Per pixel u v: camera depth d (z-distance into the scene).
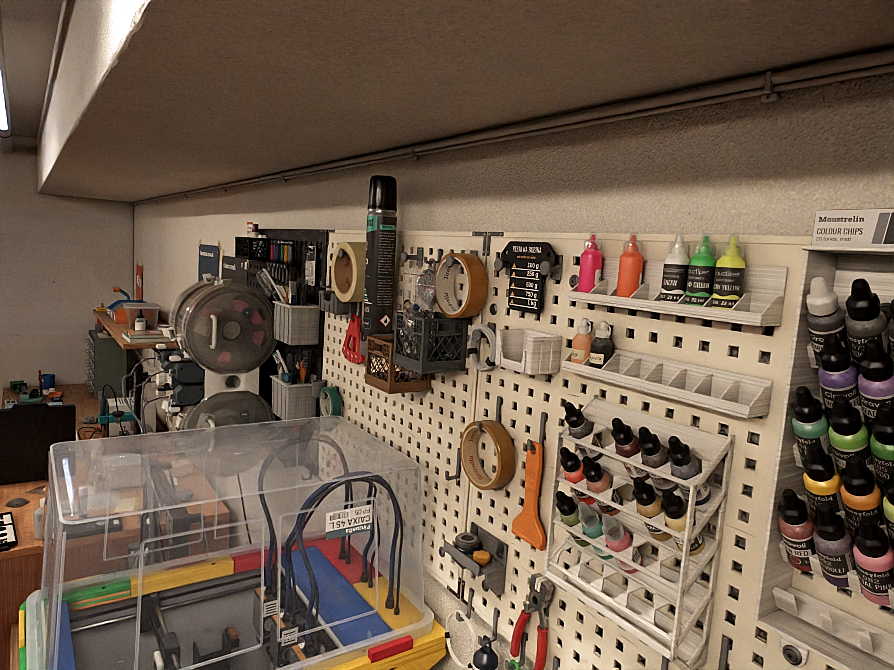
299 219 1.538
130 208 3.753
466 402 0.932
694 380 0.611
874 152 0.502
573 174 0.775
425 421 1.028
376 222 1.042
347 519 0.917
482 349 0.897
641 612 0.655
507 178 0.880
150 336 2.394
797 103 0.551
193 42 0.595
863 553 0.445
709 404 0.564
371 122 0.916
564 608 0.773
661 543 0.614
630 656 0.685
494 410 0.877
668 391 0.600
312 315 1.374
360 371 1.223
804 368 0.498
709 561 0.604
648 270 0.654
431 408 1.017
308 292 1.439
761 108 0.578
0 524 1.783
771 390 0.550
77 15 1.030
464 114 0.825
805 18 0.447
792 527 0.489
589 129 0.752
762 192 0.578
